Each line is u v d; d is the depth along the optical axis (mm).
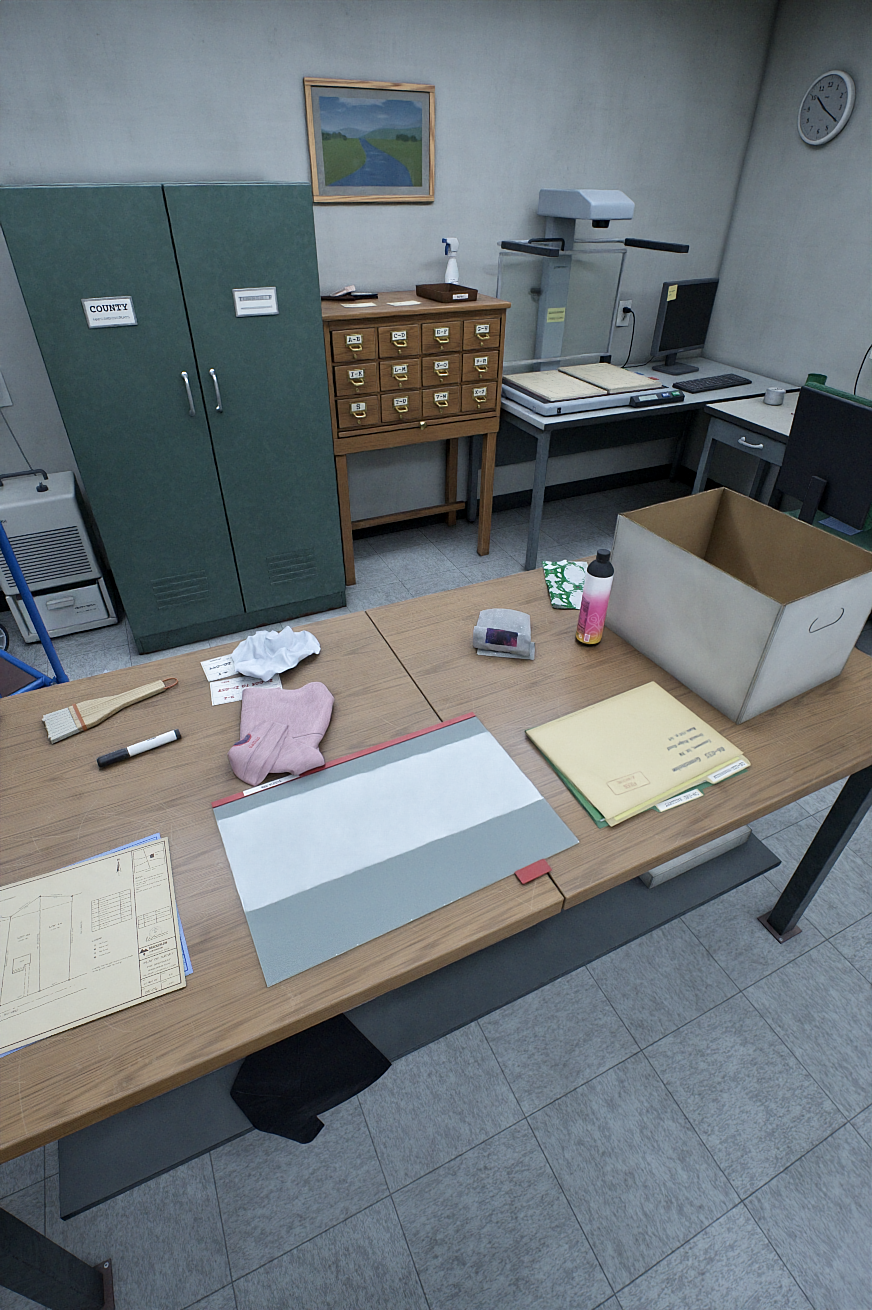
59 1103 677
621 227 3104
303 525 2572
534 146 2736
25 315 2314
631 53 2692
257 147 2336
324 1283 1122
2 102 1990
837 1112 1339
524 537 3468
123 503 2232
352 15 2240
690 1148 1290
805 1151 1284
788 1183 1241
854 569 1194
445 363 2634
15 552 2426
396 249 2731
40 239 1753
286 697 1196
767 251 3200
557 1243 1170
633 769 1060
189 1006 761
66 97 2047
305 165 2429
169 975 788
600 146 2852
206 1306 1095
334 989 780
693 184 3138
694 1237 1176
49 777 1046
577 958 1387
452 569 3182
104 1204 1205
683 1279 1129
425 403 2696
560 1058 1425
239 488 2380
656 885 1531
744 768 1071
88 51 2010
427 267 2826
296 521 2550
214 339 2076
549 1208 1212
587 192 2567
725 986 1555
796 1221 1194
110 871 905
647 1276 1132
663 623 1255
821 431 2264
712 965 1597
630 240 2925
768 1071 1404
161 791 1026
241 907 866
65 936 826
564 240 2851
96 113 2099
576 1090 1374
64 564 2528
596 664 1303
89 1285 1055
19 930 832
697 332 3393
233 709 1184
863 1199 1219
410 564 3218
